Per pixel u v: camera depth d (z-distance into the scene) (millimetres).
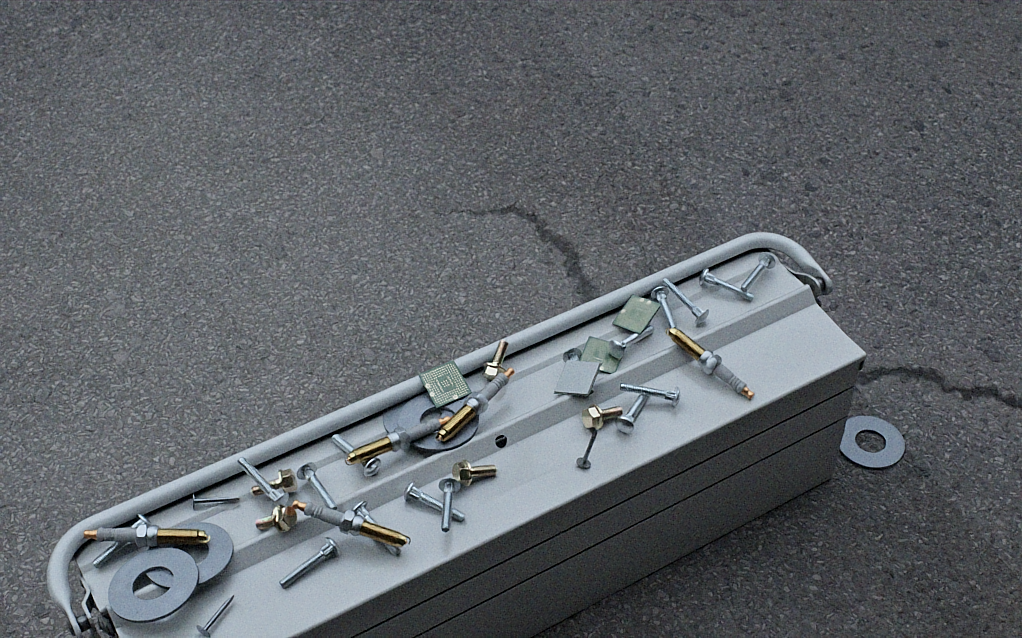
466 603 943
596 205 1377
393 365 1220
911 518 1102
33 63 1552
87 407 1184
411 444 944
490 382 993
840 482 1128
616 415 973
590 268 1312
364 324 1256
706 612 1039
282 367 1218
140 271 1306
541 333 1012
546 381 998
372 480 933
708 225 1355
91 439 1158
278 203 1378
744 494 1063
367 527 885
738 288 1056
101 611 860
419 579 889
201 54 1565
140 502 899
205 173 1412
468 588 932
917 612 1040
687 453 979
